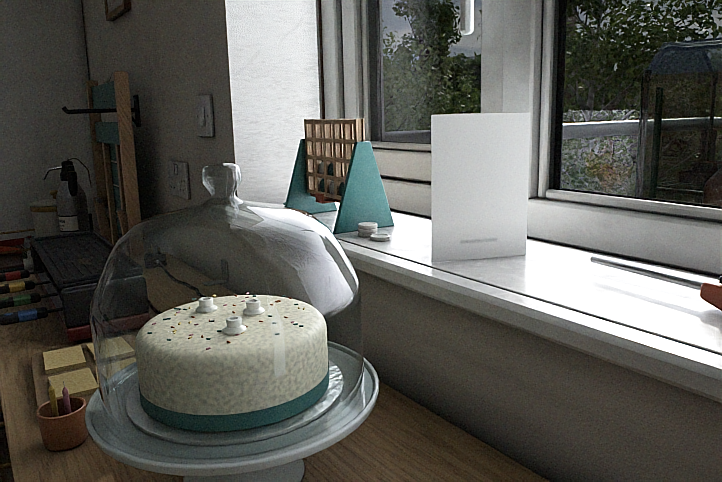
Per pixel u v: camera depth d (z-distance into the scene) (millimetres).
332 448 632
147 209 1762
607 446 530
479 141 700
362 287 835
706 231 629
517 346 606
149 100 1591
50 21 2126
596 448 540
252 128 1162
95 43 2067
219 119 1191
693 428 460
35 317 947
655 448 490
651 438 492
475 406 672
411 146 1061
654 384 484
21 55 2091
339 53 1182
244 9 1115
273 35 1156
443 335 702
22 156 2145
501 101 858
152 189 1685
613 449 525
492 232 727
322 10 1197
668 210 678
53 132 2191
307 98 1219
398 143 1095
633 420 504
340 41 1179
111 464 609
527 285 616
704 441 454
